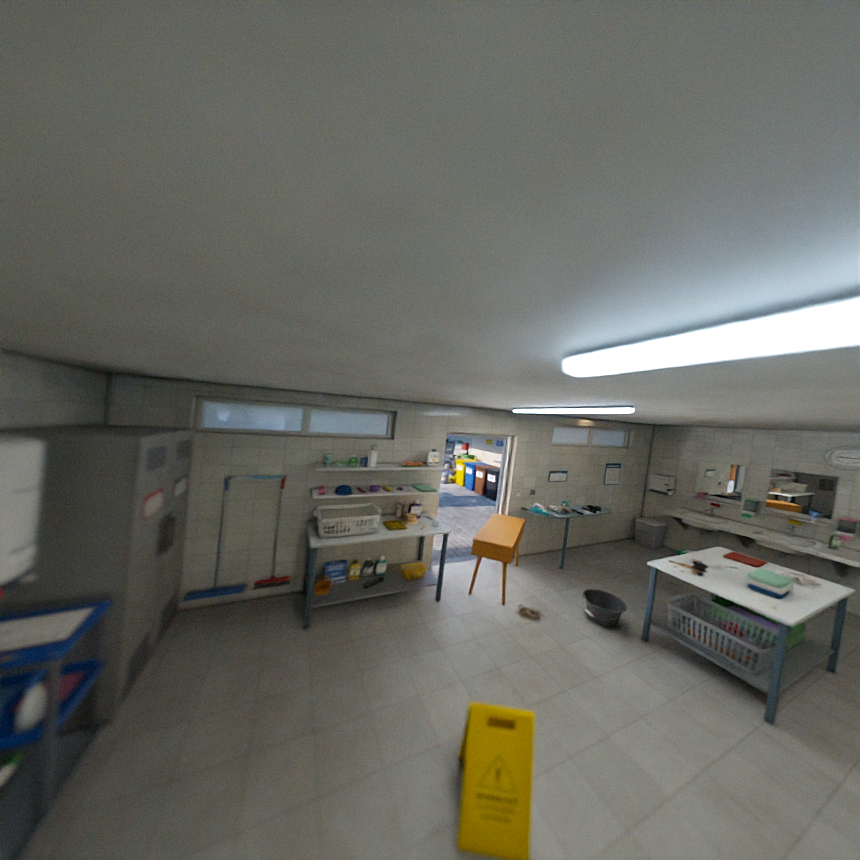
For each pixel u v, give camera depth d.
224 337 0.850
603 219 0.279
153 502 1.748
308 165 0.241
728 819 1.343
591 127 0.196
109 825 1.193
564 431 4.255
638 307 0.466
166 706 1.677
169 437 1.886
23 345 1.227
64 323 0.813
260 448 2.619
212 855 1.131
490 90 0.178
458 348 0.796
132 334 0.891
